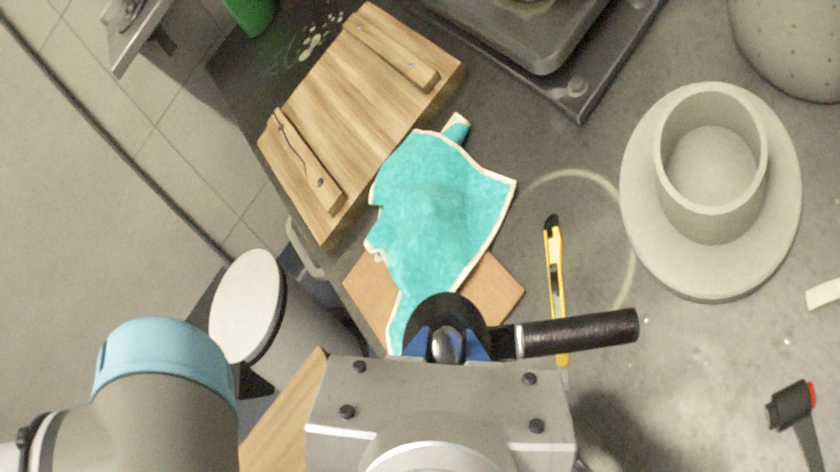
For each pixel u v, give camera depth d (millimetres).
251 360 1308
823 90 401
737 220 391
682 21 538
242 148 1630
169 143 1475
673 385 401
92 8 1183
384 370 225
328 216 650
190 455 164
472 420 184
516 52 580
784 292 378
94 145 1280
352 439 191
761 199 395
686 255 427
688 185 450
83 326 1443
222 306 1398
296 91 800
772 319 376
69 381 1470
